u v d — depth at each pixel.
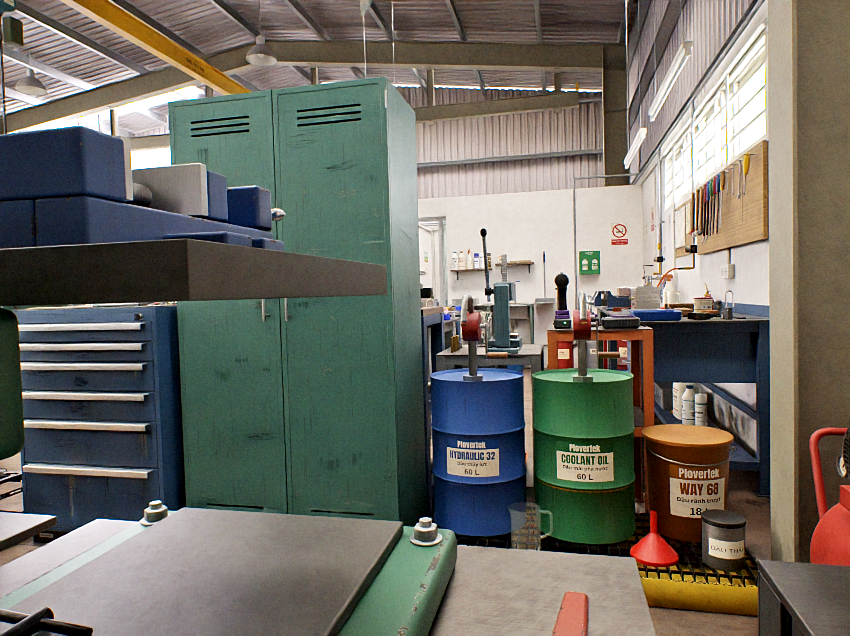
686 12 5.354
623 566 0.466
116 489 2.385
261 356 2.265
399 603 0.363
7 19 4.780
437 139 11.959
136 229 0.265
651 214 6.639
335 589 0.362
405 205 2.342
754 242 3.149
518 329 7.779
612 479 2.067
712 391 4.095
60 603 0.355
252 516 0.487
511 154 11.614
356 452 2.192
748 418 3.309
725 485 2.081
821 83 1.739
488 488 2.155
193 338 2.330
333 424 2.209
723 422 3.828
